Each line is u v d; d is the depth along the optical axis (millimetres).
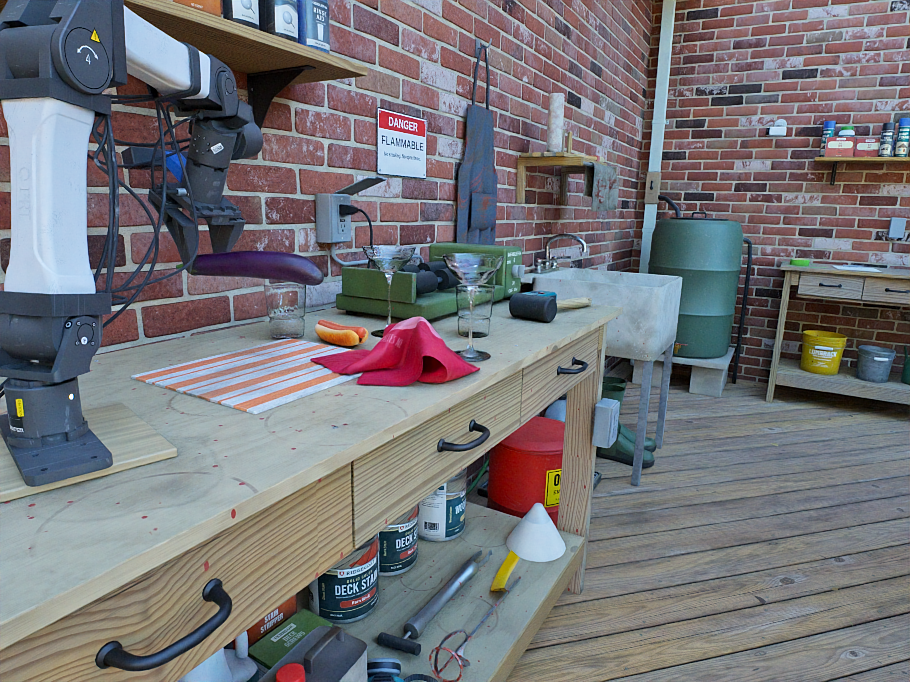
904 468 2666
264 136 1271
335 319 1307
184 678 911
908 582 1816
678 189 4066
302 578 627
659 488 2432
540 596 1425
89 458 527
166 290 1118
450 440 880
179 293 1144
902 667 1462
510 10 2167
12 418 544
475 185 2038
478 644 1260
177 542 447
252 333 1146
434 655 1226
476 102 2051
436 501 1622
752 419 3280
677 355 3671
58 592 374
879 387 3276
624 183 3866
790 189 3719
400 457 765
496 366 951
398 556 1486
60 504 483
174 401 745
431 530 1644
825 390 3420
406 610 1363
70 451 541
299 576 622
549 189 2743
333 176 1475
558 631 1586
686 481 2500
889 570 1880
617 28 3303
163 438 603
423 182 1828
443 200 1951
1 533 437
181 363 921
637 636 1572
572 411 1637
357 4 1466
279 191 1330
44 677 399
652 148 4030
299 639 1112
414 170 1766
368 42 1517
